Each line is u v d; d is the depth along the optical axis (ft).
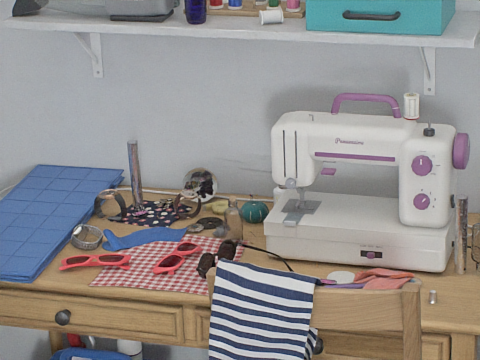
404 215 8.800
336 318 7.673
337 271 8.929
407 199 8.743
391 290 7.577
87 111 10.482
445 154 8.561
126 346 10.368
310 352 7.964
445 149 8.555
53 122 10.616
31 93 10.576
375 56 9.578
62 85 10.462
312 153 8.865
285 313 7.686
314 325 7.724
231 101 10.064
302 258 9.064
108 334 9.099
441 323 8.246
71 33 10.263
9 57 10.513
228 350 7.873
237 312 7.763
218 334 7.856
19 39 10.423
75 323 9.162
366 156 8.747
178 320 8.878
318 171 9.069
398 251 8.815
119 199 9.805
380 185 9.950
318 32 8.929
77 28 9.450
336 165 9.999
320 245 8.977
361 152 8.752
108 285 8.922
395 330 7.662
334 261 8.998
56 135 10.653
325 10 8.884
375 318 7.636
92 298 9.044
